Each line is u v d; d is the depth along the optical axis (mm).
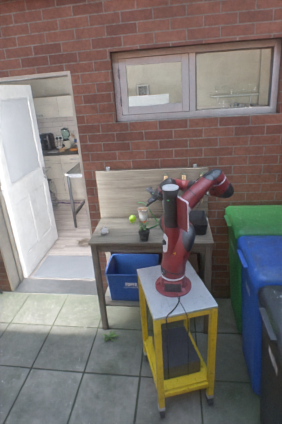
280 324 1137
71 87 2160
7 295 2918
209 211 2375
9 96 2884
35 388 1951
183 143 2204
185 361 1716
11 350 2266
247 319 1794
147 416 1730
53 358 2173
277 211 2093
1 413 1798
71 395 1889
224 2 1841
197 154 2221
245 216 2055
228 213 2177
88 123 2242
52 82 5267
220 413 1713
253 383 1762
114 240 2113
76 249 3702
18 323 2544
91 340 2313
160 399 1654
